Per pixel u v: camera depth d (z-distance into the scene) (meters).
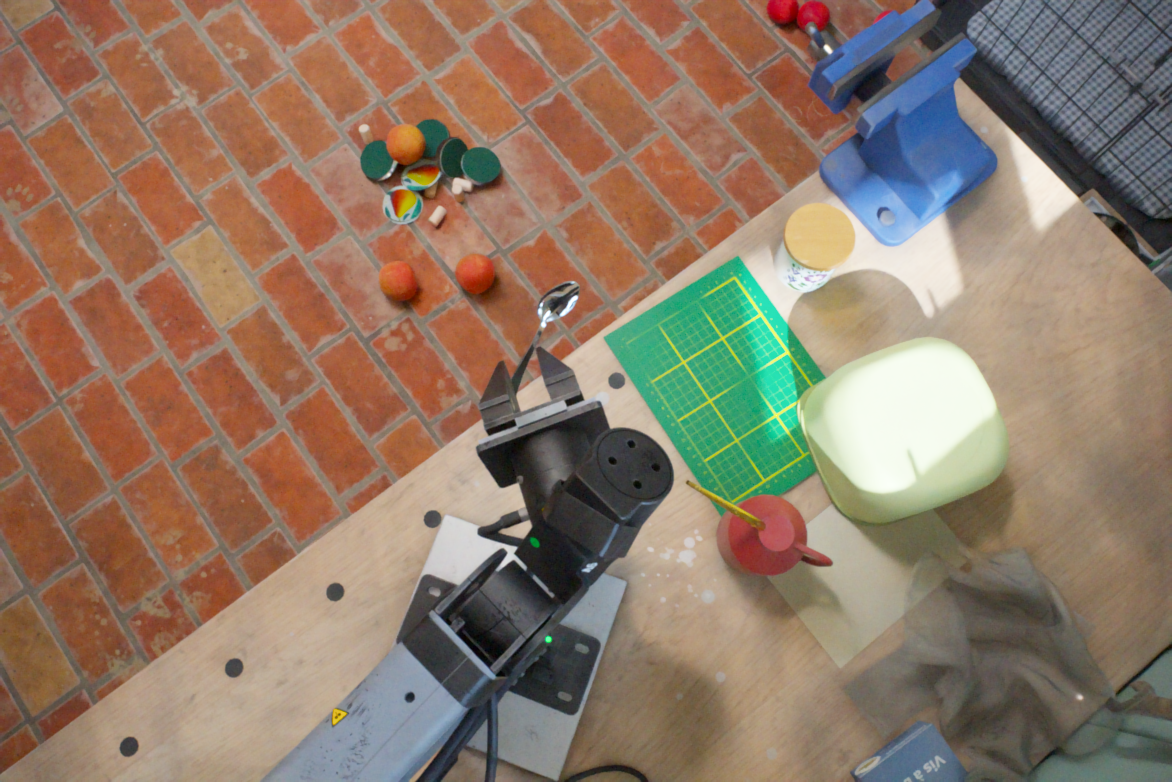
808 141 1.983
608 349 0.951
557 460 0.656
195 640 0.882
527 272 1.913
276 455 1.821
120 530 1.786
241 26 2.072
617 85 2.022
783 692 0.863
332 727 0.546
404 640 0.566
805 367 0.940
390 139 1.882
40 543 1.782
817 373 0.938
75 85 2.039
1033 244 0.974
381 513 0.910
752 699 0.862
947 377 0.824
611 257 1.919
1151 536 0.895
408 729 0.549
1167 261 1.520
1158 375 0.936
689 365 0.942
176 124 2.011
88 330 1.892
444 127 1.952
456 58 2.046
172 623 1.741
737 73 2.026
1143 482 0.909
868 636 0.874
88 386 1.862
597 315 1.888
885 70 0.967
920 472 0.802
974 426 0.813
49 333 1.891
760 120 1.996
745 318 0.954
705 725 0.856
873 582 0.887
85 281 1.921
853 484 0.833
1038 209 0.985
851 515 0.894
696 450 0.919
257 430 1.834
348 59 2.049
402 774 0.547
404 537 0.904
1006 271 0.967
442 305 1.898
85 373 1.869
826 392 0.846
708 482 0.911
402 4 2.082
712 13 2.066
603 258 1.919
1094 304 0.957
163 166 1.986
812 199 0.991
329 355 1.872
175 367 1.872
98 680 1.718
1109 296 0.959
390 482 1.805
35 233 1.949
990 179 0.994
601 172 1.971
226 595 1.753
